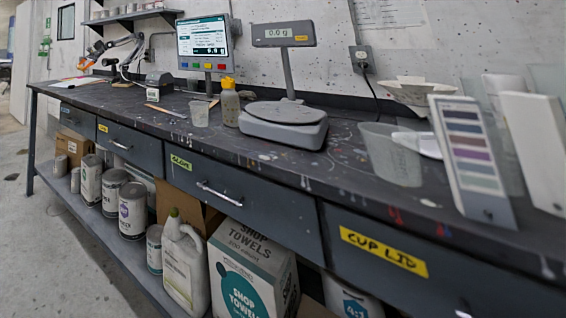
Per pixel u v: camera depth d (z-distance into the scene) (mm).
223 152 664
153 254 1001
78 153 1790
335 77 1023
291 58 1155
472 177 387
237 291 777
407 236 428
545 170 393
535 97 401
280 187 583
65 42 2973
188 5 1661
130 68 2063
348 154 606
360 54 933
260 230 606
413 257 420
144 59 1817
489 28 753
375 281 451
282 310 721
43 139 2963
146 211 1224
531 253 325
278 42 920
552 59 672
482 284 368
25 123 3531
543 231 355
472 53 772
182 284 863
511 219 361
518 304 345
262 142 697
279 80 1184
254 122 725
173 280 892
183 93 1396
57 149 1961
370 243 461
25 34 3936
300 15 1146
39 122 3501
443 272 396
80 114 1351
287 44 897
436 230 385
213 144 697
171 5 1781
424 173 512
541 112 396
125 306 1041
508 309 351
